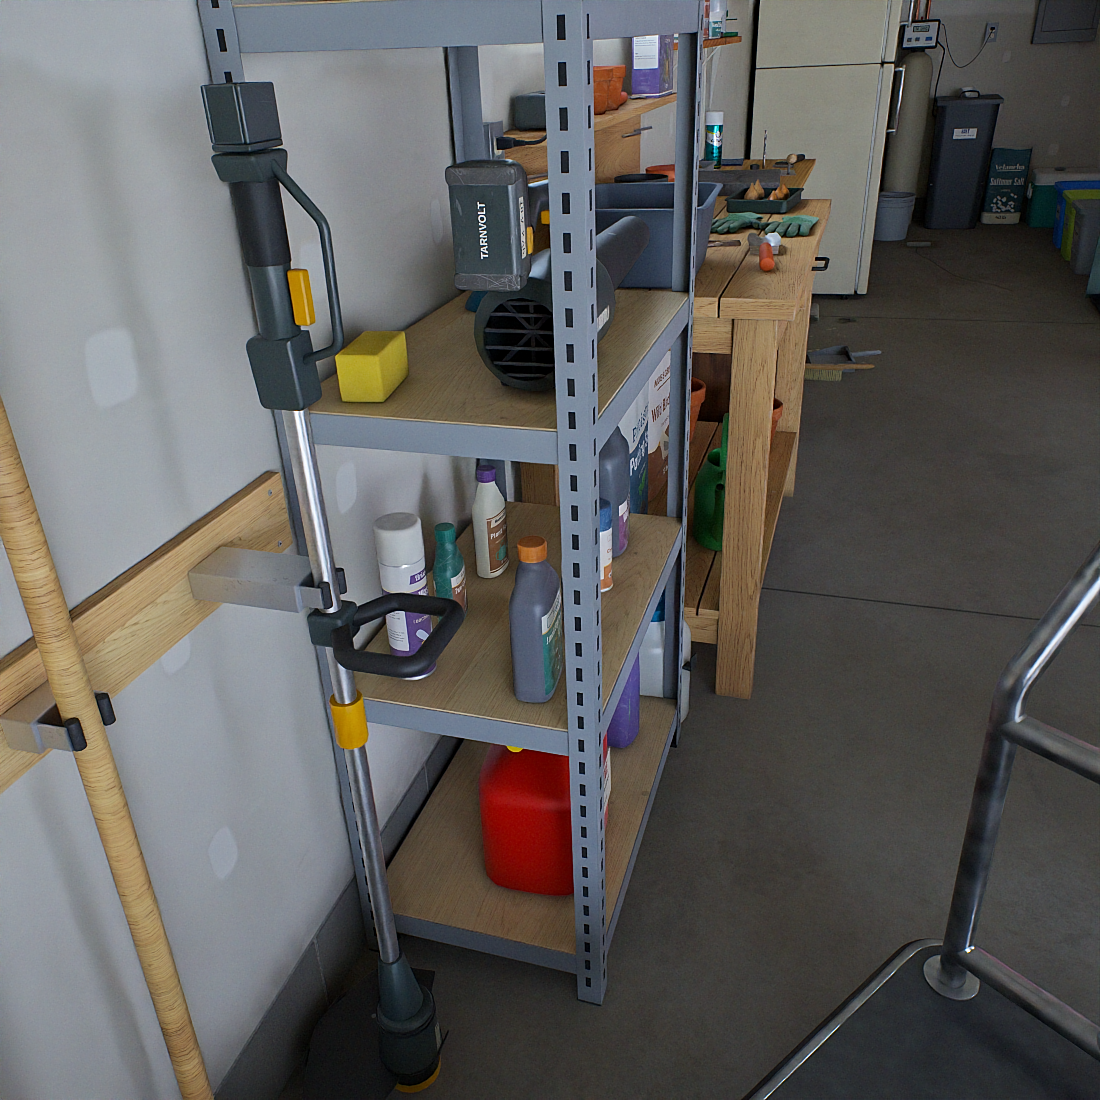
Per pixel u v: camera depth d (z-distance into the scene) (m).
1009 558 2.733
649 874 1.758
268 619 1.255
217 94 0.805
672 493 1.835
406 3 0.938
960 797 1.905
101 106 0.904
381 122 1.404
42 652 0.808
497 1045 1.475
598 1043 1.471
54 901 0.952
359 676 1.425
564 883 1.569
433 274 1.625
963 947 1.164
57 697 0.829
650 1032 1.484
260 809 1.287
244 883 1.270
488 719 1.326
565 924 1.542
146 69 0.953
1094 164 6.902
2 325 0.824
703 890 1.721
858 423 3.699
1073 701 2.158
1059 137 6.889
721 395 3.221
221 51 1.010
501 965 1.599
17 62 0.814
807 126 5.001
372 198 1.401
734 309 1.807
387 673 0.985
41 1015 0.955
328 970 1.522
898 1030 1.152
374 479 1.497
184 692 1.106
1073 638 2.374
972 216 6.900
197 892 1.174
